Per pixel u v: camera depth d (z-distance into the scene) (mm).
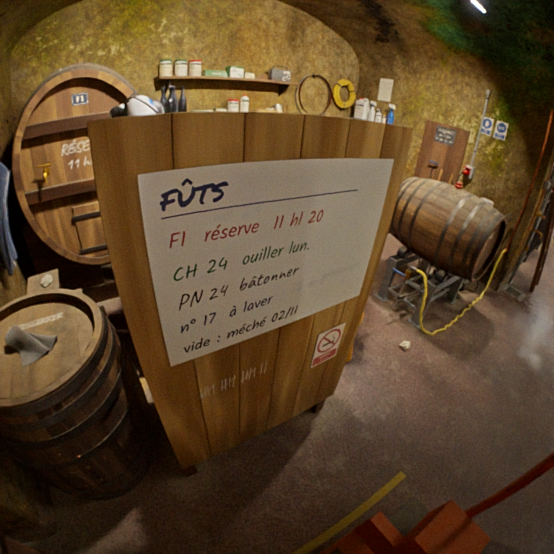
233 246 659
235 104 2843
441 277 2088
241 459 1356
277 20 2633
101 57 2049
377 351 2045
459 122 2663
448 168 2949
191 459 1094
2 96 1528
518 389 1714
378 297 2581
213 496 1181
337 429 1528
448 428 1507
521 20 1207
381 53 3017
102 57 2054
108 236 496
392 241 3616
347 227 837
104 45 1997
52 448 693
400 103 3210
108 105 1478
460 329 2276
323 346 1133
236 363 896
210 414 976
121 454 921
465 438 1438
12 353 788
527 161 2164
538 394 1653
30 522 726
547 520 874
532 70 1651
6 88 1609
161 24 2142
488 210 1769
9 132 1764
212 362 833
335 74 3396
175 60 2325
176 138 472
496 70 2015
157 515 1064
